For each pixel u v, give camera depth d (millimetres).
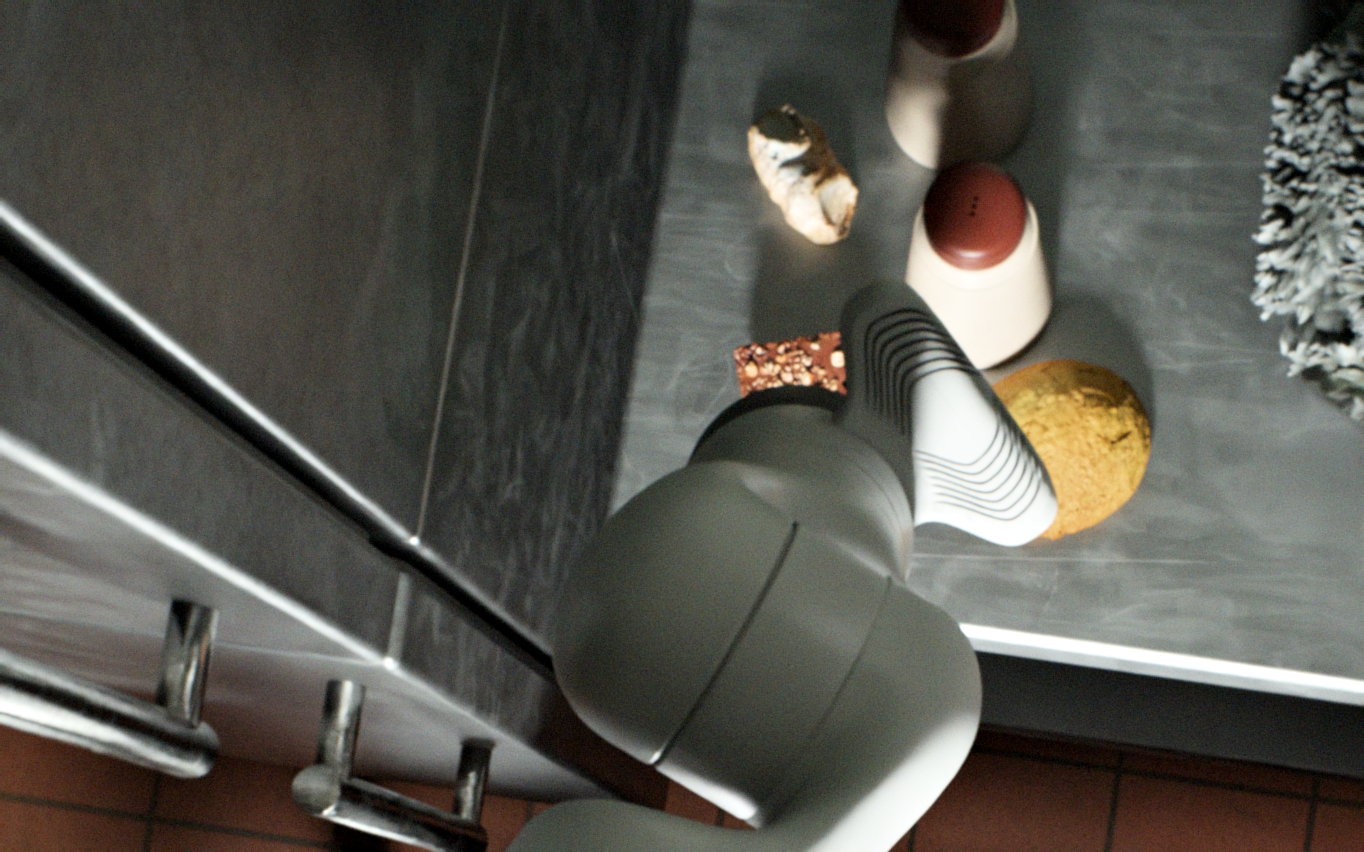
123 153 642
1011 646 995
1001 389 970
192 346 710
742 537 561
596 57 1165
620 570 556
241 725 1432
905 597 578
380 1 833
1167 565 979
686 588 553
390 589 959
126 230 651
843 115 1002
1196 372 983
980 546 985
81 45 607
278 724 1378
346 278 841
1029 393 960
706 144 1005
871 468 703
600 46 1170
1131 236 989
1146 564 979
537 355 1137
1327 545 974
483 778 1325
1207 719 1601
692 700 559
